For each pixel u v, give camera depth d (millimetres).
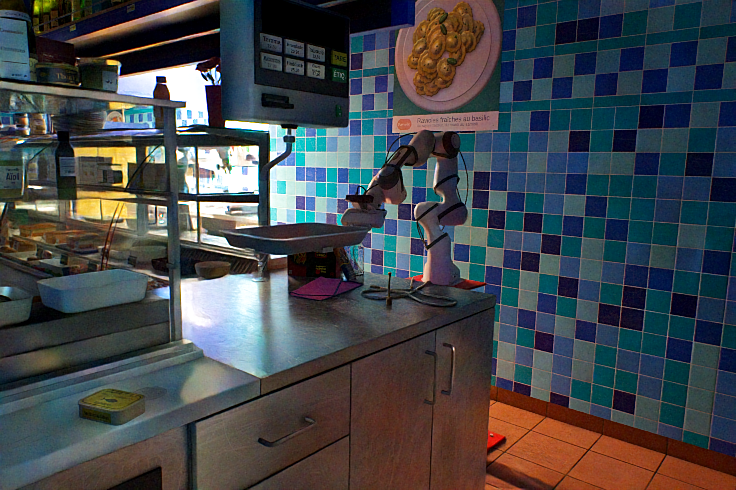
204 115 5935
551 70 2847
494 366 3237
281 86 1430
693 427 2589
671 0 2471
